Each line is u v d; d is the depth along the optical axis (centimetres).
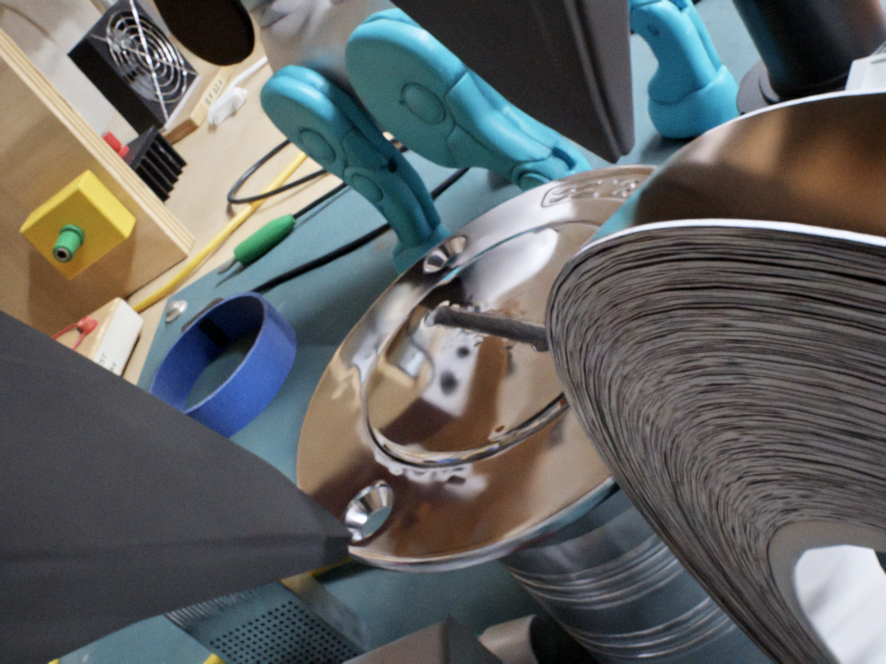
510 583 23.6
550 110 8.4
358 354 18.5
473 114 26.2
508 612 22.9
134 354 50.3
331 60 30.9
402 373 16.7
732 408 7.0
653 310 6.8
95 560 5.4
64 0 113.2
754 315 5.5
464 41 8.1
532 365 14.7
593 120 7.8
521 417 14.1
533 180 26.7
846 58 21.8
